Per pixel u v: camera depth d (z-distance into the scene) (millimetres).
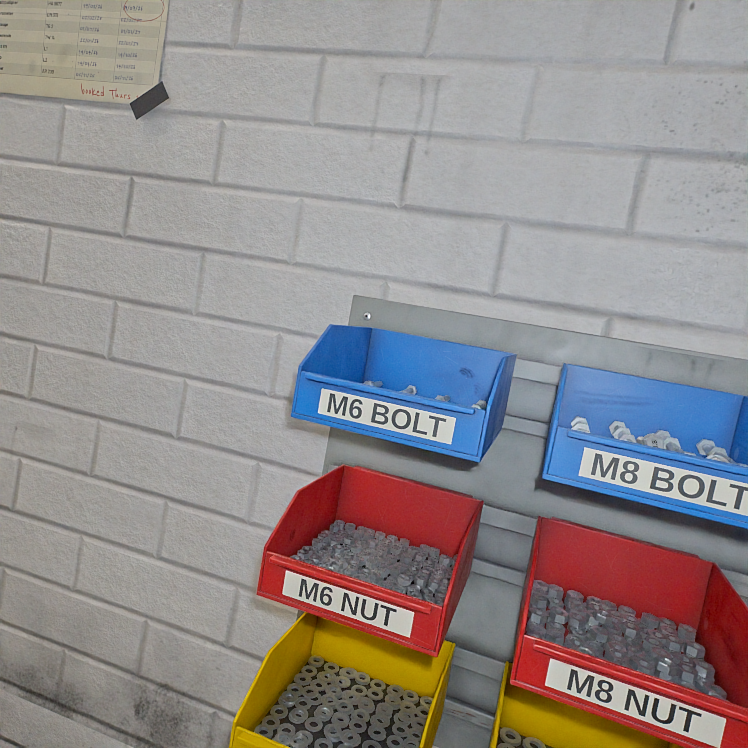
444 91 589
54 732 764
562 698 399
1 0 748
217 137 667
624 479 382
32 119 743
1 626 785
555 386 555
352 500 607
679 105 528
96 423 731
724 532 517
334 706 551
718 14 517
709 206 523
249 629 675
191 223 681
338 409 440
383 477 595
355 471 604
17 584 775
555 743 555
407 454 600
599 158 548
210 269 676
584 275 555
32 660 772
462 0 581
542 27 560
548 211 563
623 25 539
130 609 724
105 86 706
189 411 690
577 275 557
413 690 594
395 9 601
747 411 482
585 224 553
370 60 611
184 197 682
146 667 719
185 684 703
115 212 712
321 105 628
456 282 591
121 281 713
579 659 387
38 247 748
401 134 603
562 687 398
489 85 576
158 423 704
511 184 572
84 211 725
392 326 600
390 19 603
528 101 565
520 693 562
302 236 640
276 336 653
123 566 725
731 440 502
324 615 449
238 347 668
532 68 563
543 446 560
